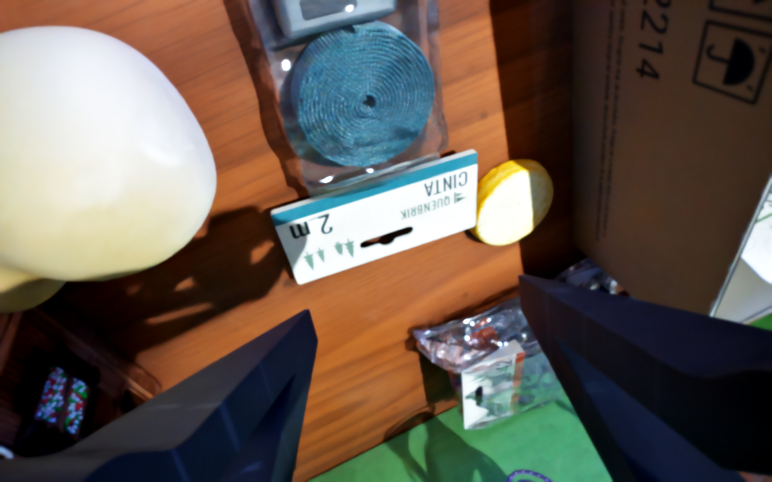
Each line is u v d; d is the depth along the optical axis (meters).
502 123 0.231
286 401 0.090
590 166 0.251
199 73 0.166
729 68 0.147
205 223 0.206
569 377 0.086
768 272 0.202
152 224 0.118
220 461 0.064
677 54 0.163
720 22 0.142
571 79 0.228
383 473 0.392
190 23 0.155
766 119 0.143
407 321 0.309
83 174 0.102
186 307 0.233
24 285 0.141
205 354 0.259
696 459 0.068
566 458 0.360
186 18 0.153
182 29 0.155
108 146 0.104
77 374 0.193
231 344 0.262
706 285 0.207
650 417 0.074
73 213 0.104
